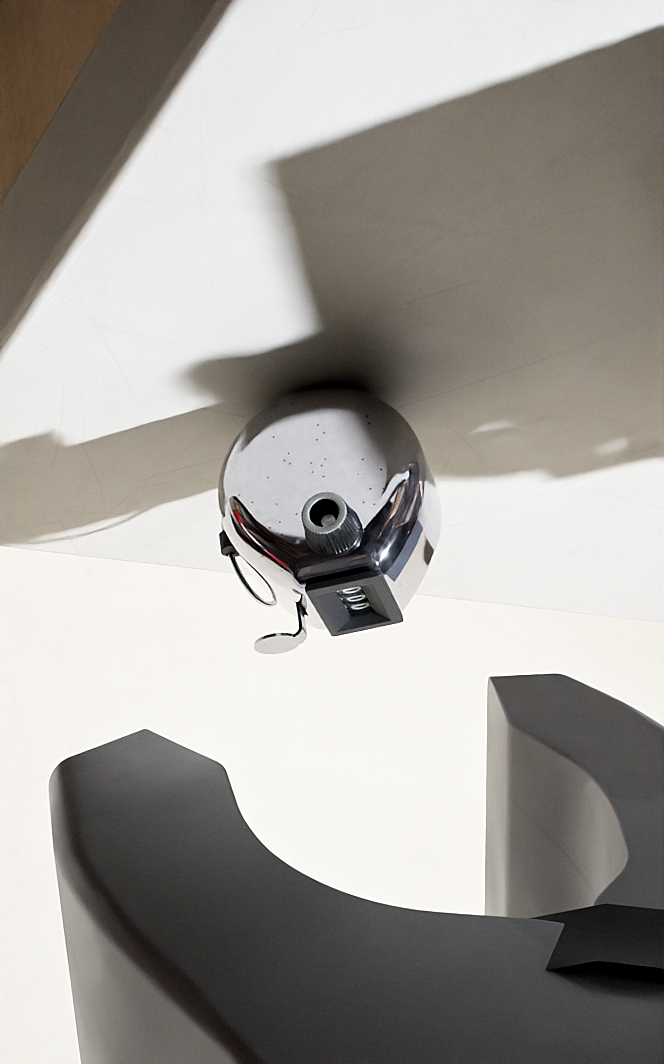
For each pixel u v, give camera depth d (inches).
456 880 22.18
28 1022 18.73
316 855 21.29
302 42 12.22
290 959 8.45
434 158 13.56
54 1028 18.84
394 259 14.67
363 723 22.39
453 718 23.14
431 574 20.40
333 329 15.49
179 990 8.32
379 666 22.86
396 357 16.05
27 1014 18.76
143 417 16.38
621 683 24.88
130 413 16.29
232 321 15.16
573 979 8.26
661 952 8.29
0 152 18.22
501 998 8.16
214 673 21.56
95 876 9.19
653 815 9.38
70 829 9.80
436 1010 8.10
